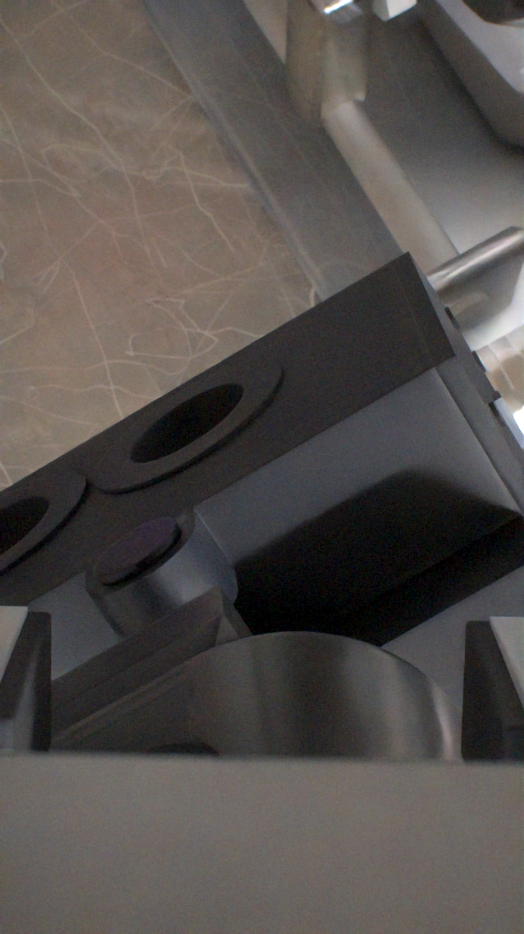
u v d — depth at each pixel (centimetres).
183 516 25.5
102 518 26.9
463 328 52.9
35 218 54.8
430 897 6.3
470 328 53.3
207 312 54.3
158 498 26.5
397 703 20.5
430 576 25.8
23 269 54.5
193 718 20.3
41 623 19.5
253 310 54.3
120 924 6.0
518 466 25.7
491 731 17.7
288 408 26.7
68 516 27.5
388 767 7.4
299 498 25.7
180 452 27.2
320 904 6.2
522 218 53.9
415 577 26.0
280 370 27.7
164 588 24.7
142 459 28.4
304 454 25.5
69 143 55.2
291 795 7.1
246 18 55.0
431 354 25.7
